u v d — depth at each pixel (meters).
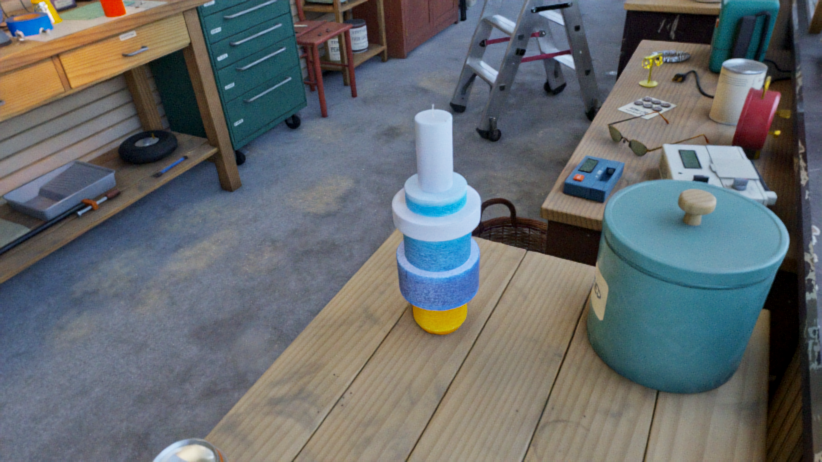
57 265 2.351
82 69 1.964
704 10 1.922
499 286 0.781
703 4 1.939
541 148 2.916
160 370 1.830
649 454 0.560
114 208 2.227
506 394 0.631
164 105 2.920
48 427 1.674
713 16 1.929
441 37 4.634
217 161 2.681
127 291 2.178
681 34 2.004
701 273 0.522
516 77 3.773
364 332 0.726
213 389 1.750
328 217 2.513
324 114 3.423
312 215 2.536
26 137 2.404
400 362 0.680
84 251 2.423
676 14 1.978
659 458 0.556
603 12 4.918
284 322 1.976
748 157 1.025
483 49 3.179
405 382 0.654
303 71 3.922
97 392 1.772
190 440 0.466
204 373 1.807
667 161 0.939
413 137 3.125
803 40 1.280
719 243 0.554
